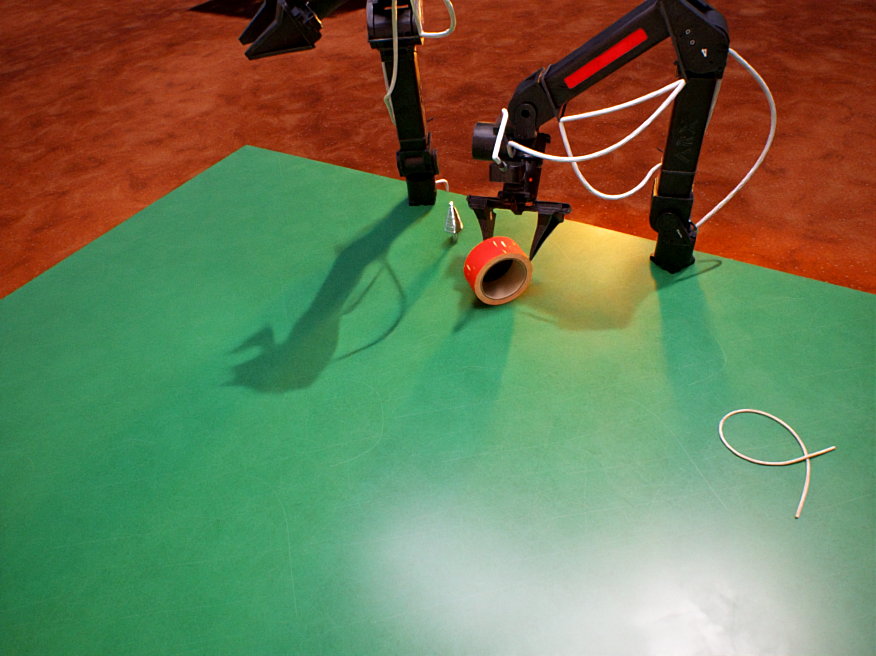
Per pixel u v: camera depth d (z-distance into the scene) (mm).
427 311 1011
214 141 3525
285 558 714
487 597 654
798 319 904
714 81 802
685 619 615
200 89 4205
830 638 585
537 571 669
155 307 1103
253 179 1428
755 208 2452
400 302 1036
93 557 741
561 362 894
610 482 740
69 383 979
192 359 989
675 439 775
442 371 908
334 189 1349
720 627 605
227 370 960
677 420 796
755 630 599
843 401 787
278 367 953
